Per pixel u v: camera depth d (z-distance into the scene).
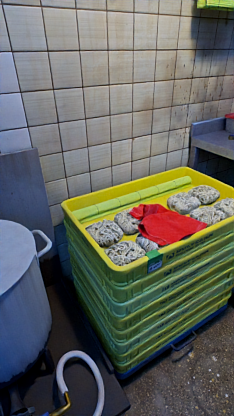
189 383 0.998
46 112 0.785
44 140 0.822
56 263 1.058
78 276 0.982
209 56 1.014
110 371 0.782
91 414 0.707
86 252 0.779
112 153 0.986
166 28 0.863
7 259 0.576
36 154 0.797
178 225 0.798
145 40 0.844
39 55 0.704
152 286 0.737
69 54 0.743
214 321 1.225
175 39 0.900
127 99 0.911
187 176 1.140
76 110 0.831
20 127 0.766
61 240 1.055
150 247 0.731
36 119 0.779
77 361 0.829
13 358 0.607
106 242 0.769
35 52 0.696
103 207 0.935
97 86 0.833
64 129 0.840
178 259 0.741
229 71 1.110
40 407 0.723
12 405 0.646
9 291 0.526
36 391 0.757
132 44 0.827
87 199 0.954
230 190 0.982
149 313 0.813
